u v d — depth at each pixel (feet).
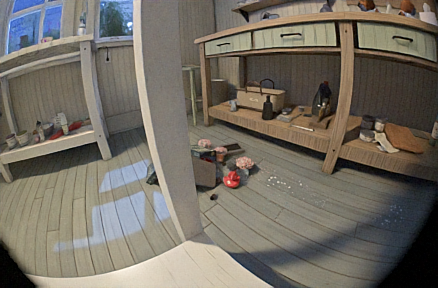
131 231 1.315
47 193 1.390
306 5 3.284
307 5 3.259
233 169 2.592
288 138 2.664
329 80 3.374
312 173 2.128
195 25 5.919
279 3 3.914
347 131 2.137
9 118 1.608
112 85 4.283
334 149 1.878
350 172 1.777
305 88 4.058
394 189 0.789
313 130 2.424
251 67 5.597
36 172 1.767
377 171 1.417
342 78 1.648
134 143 3.820
